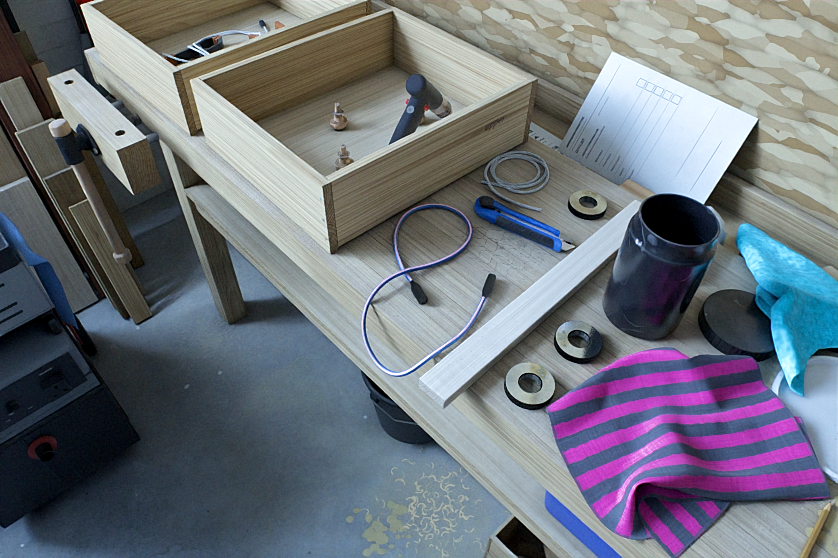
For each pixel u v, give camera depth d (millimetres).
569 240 936
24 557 1442
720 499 663
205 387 1795
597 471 688
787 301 786
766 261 884
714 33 983
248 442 1678
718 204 1108
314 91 1186
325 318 1268
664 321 786
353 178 855
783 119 970
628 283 771
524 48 1294
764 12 909
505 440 760
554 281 865
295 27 1151
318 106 1174
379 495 1585
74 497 1552
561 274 875
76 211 1747
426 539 1509
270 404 1762
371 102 1187
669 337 823
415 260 912
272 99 1129
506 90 1003
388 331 857
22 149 1701
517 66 1326
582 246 915
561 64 1244
